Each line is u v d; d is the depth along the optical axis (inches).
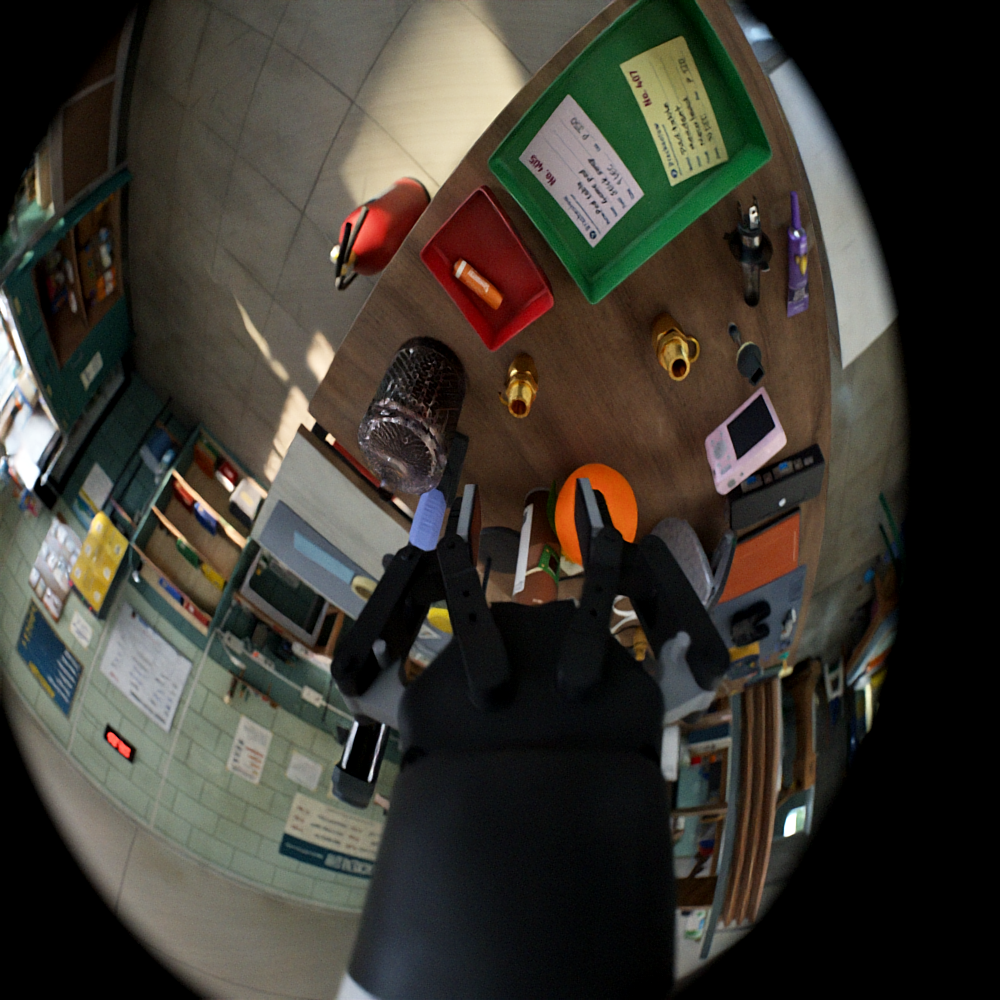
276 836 72.48
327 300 48.84
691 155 5.84
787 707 118.62
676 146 5.93
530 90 6.68
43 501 45.07
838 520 34.65
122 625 63.09
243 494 92.41
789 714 114.91
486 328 11.85
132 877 24.27
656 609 4.40
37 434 41.15
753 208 4.90
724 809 22.59
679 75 4.50
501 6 18.68
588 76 5.80
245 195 39.00
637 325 10.12
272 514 30.32
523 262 10.23
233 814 66.83
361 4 20.31
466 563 5.06
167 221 43.48
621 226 8.27
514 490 17.66
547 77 6.27
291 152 33.94
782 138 3.59
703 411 10.90
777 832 72.64
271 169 35.85
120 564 62.75
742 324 8.10
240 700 83.14
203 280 51.74
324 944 50.29
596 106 6.29
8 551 33.78
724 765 53.95
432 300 12.27
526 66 22.54
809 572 12.95
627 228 8.22
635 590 4.62
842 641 56.65
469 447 16.69
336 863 80.12
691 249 7.66
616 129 6.49
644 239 8.08
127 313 61.60
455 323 12.62
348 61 25.32
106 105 19.11
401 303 12.72
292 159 34.62
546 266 10.10
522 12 18.59
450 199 9.61
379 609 4.61
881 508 24.34
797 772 51.69
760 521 11.57
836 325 8.34
